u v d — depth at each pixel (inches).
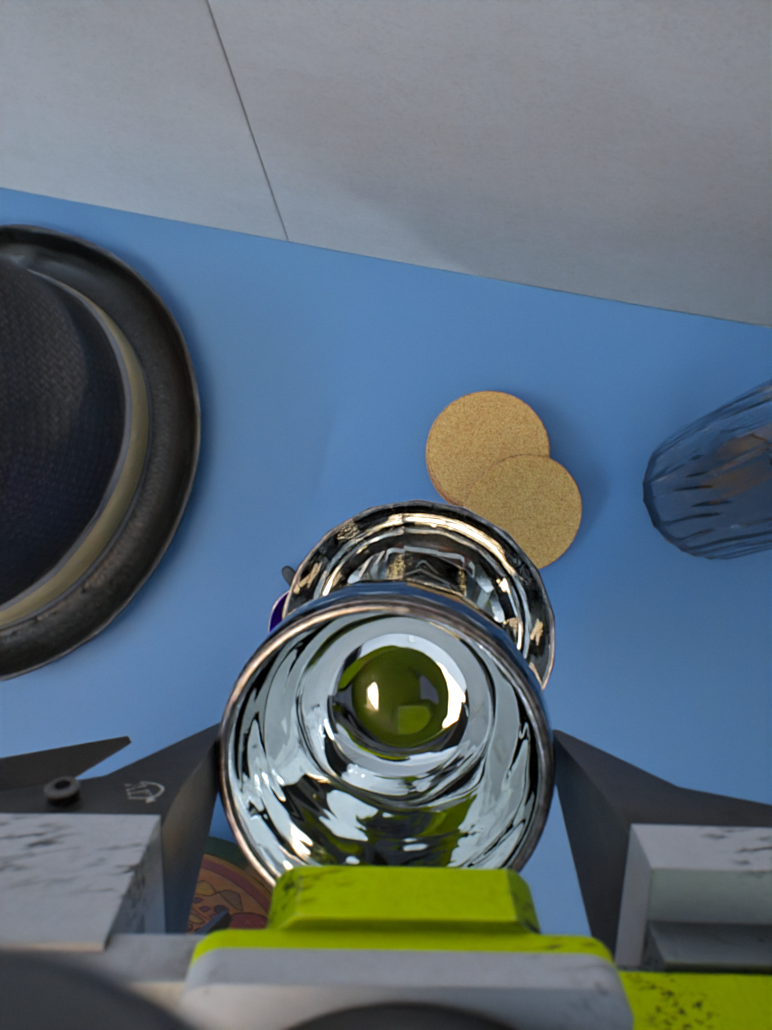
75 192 40.44
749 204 30.44
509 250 37.58
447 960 3.70
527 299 18.44
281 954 3.71
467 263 39.76
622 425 17.99
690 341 18.18
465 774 8.88
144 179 37.62
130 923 4.70
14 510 14.78
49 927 4.33
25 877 4.69
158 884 5.31
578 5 22.62
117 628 17.79
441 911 3.89
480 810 8.32
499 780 8.39
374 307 18.54
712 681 17.22
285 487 18.07
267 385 18.39
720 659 17.27
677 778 16.99
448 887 4.05
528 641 12.94
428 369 18.31
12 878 4.69
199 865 6.55
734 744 17.04
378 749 9.26
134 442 17.31
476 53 25.21
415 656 9.18
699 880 4.95
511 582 12.96
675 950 4.81
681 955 4.77
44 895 4.56
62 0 26.59
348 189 34.87
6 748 17.54
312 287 18.65
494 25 23.92
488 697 8.92
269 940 3.78
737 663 17.25
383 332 18.45
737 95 24.93
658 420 17.97
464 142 29.89
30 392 14.81
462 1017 3.53
